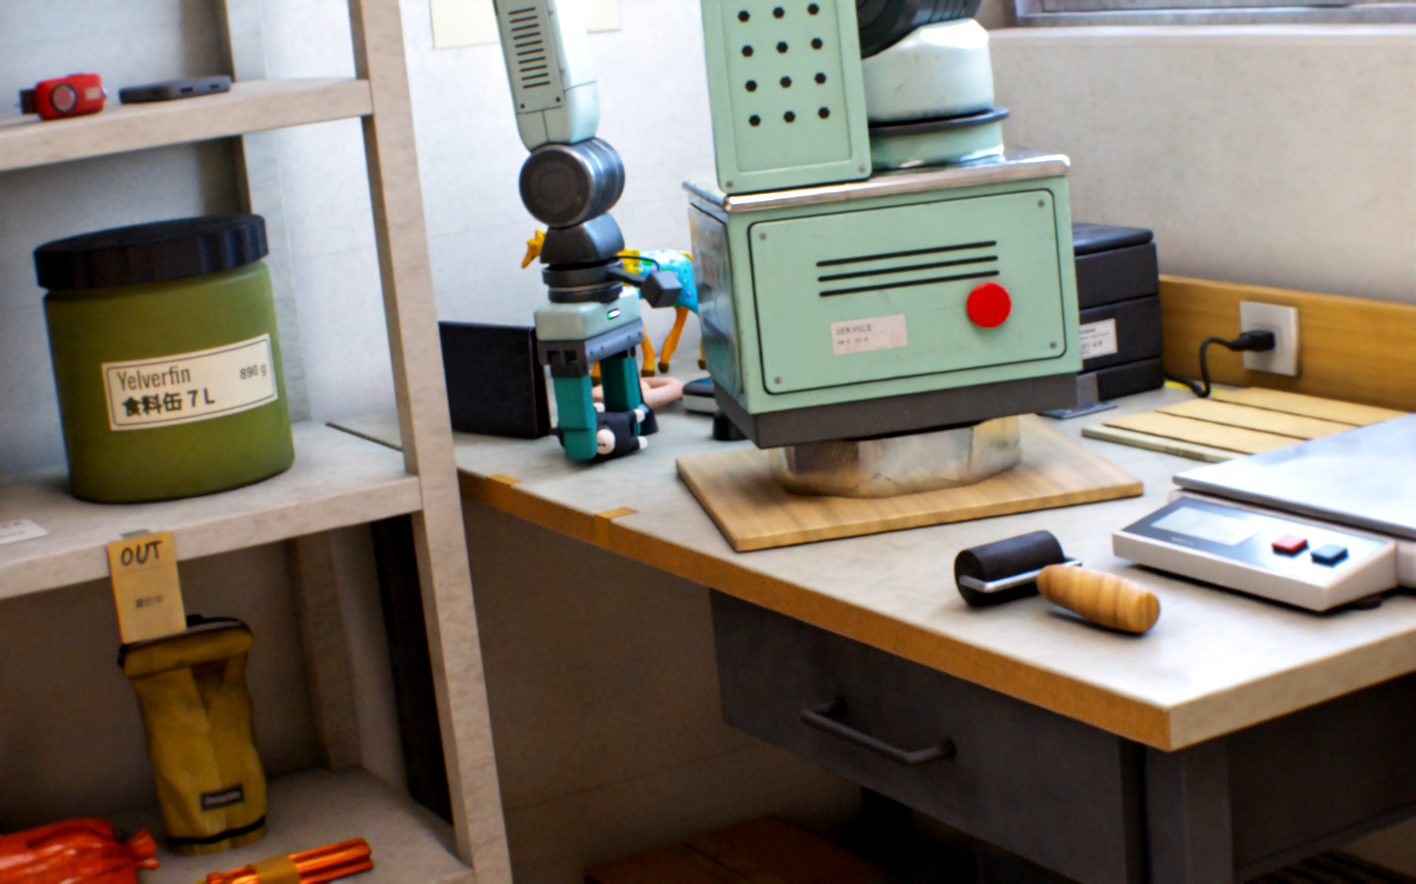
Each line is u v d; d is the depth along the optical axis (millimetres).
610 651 2679
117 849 2123
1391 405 1994
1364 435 1720
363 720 2549
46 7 2294
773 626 1741
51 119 2007
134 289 2073
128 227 2230
